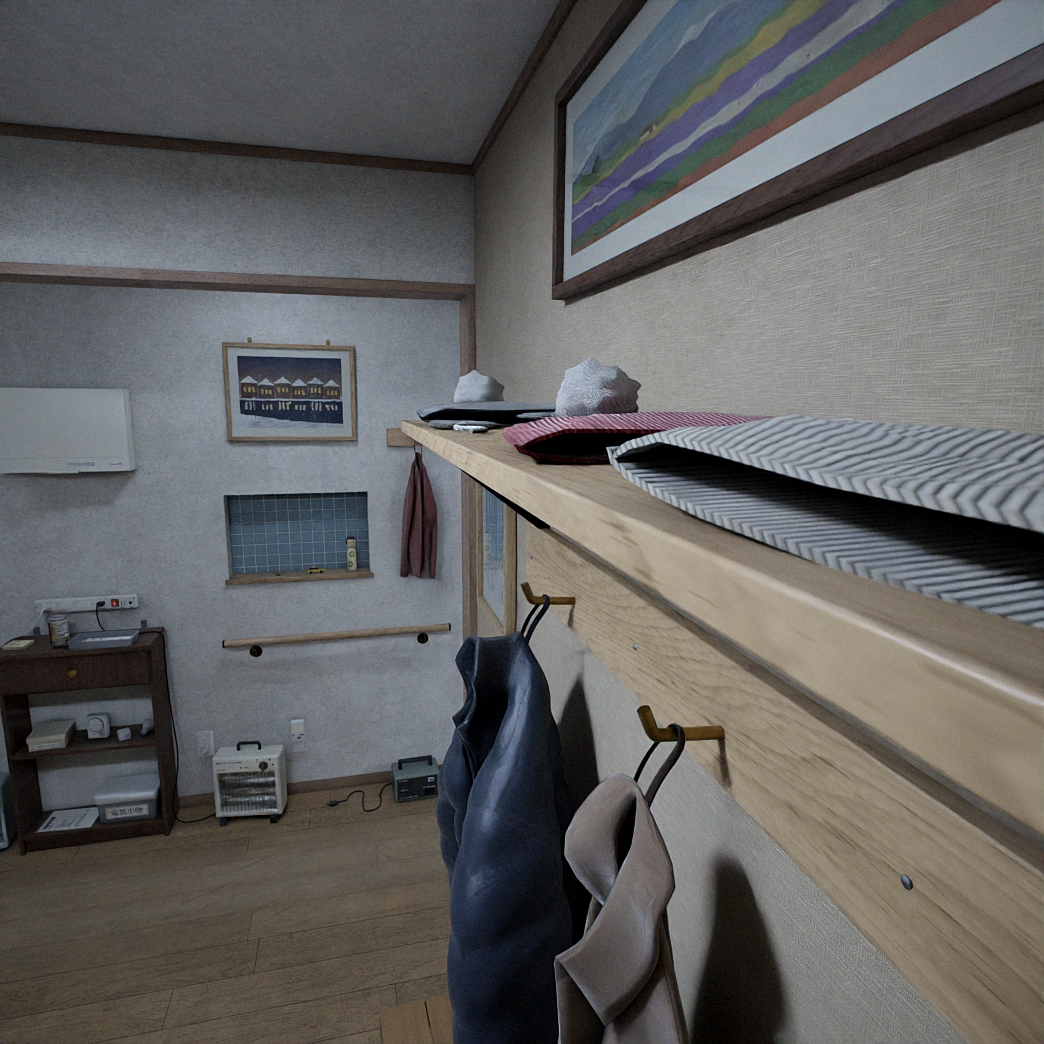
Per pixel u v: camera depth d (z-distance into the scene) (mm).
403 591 3202
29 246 1510
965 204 374
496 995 829
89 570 2857
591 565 922
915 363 411
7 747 2711
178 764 2996
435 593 3242
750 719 562
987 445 171
